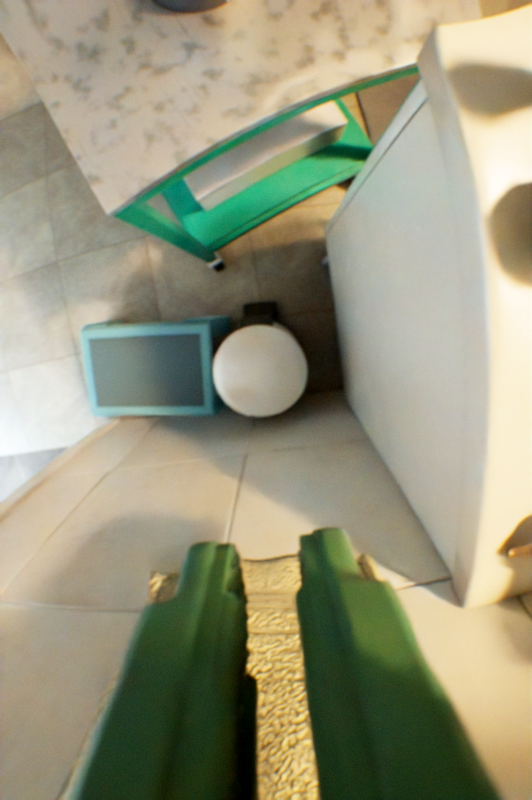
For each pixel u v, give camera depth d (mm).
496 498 247
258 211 744
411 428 418
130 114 301
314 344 1052
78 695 246
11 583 403
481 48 149
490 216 187
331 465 622
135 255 979
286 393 803
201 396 893
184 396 894
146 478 683
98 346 857
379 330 499
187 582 66
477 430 245
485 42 148
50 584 402
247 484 602
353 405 832
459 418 282
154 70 283
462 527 286
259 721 153
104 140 311
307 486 565
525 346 211
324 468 615
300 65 282
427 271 296
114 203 334
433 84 175
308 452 689
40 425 1150
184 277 999
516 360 215
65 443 1169
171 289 1010
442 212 241
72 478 732
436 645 262
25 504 634
